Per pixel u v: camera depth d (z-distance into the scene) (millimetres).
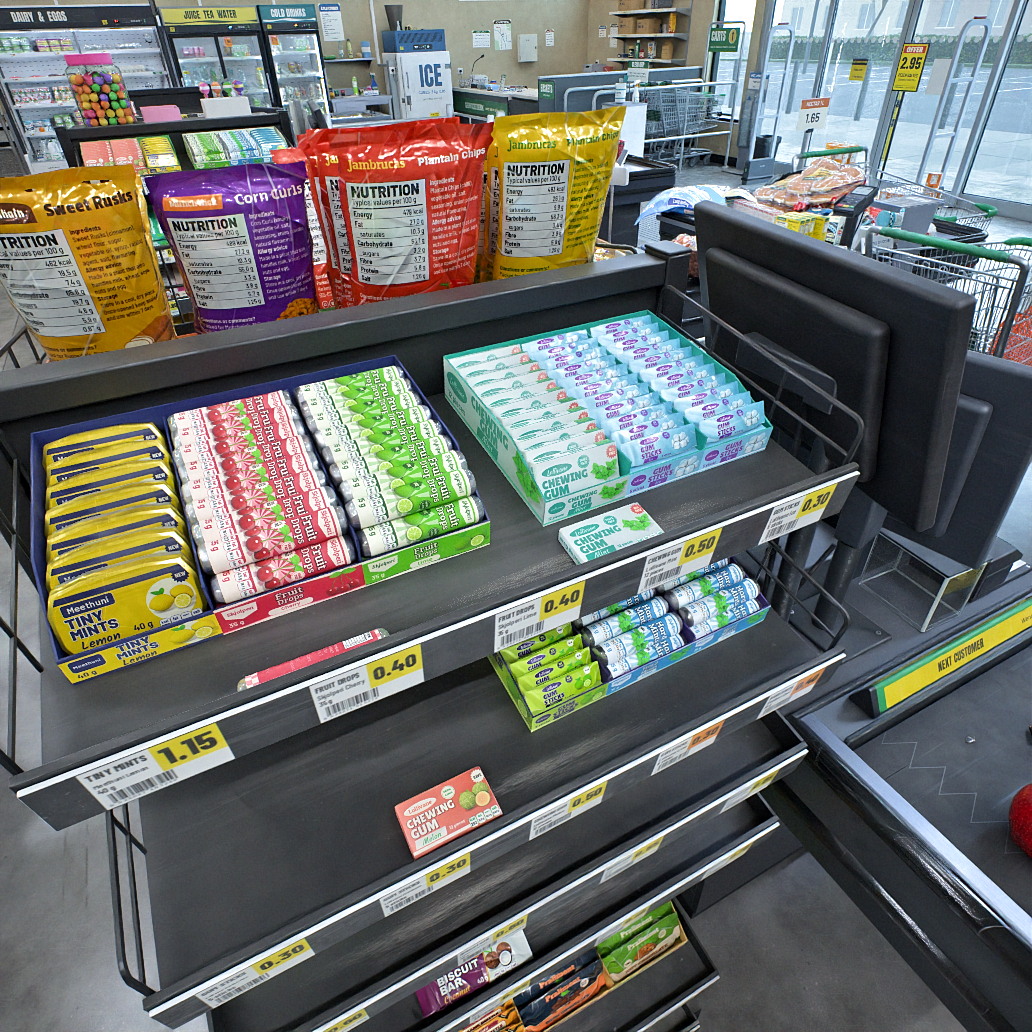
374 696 426
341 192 575
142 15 7922
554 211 678
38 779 339
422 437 518
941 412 562
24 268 531
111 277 561
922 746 848
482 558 503
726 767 730
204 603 430
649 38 9769
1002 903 678
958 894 684
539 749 576
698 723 563
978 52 5858
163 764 371
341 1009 534
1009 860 731
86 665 406
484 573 493
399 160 568
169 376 528
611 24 10542
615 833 674
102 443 504
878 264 576
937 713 887
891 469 649
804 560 797
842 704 890
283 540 434
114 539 426
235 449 498
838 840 831
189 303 2051
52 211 513
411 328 602
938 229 2944
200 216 579
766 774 695
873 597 1068
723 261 752
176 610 423
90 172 521
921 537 922
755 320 734
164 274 2132
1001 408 751
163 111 2124
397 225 603
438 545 487
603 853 660
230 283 623
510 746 577
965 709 891
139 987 405
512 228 678
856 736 834
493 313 632
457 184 607
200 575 418
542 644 613
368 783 548
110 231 542
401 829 523
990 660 929
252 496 457
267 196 594
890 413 618
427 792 532
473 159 601
